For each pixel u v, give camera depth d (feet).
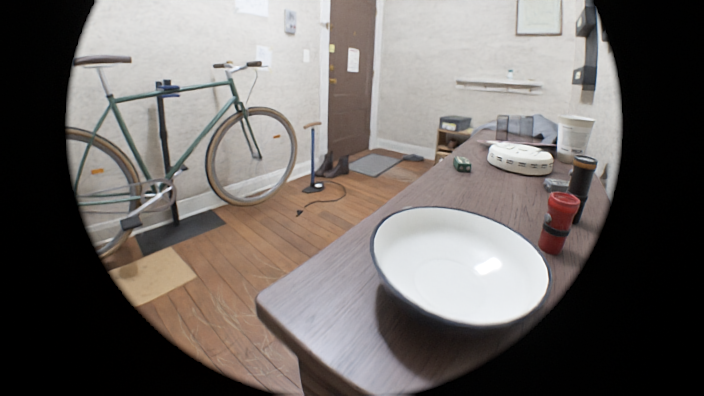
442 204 1.094
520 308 0.464
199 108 5.228
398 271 0.635
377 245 0.640
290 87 7.132
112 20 3.659
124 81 4.021
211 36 5.180
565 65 6.765
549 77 7.117
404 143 10.786
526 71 7.532
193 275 3.553
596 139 1.973
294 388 2.053
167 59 4.563
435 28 9.273
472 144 2.201
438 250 0.728
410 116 10.440
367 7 9.552
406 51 10.168
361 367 0.414
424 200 1.131
